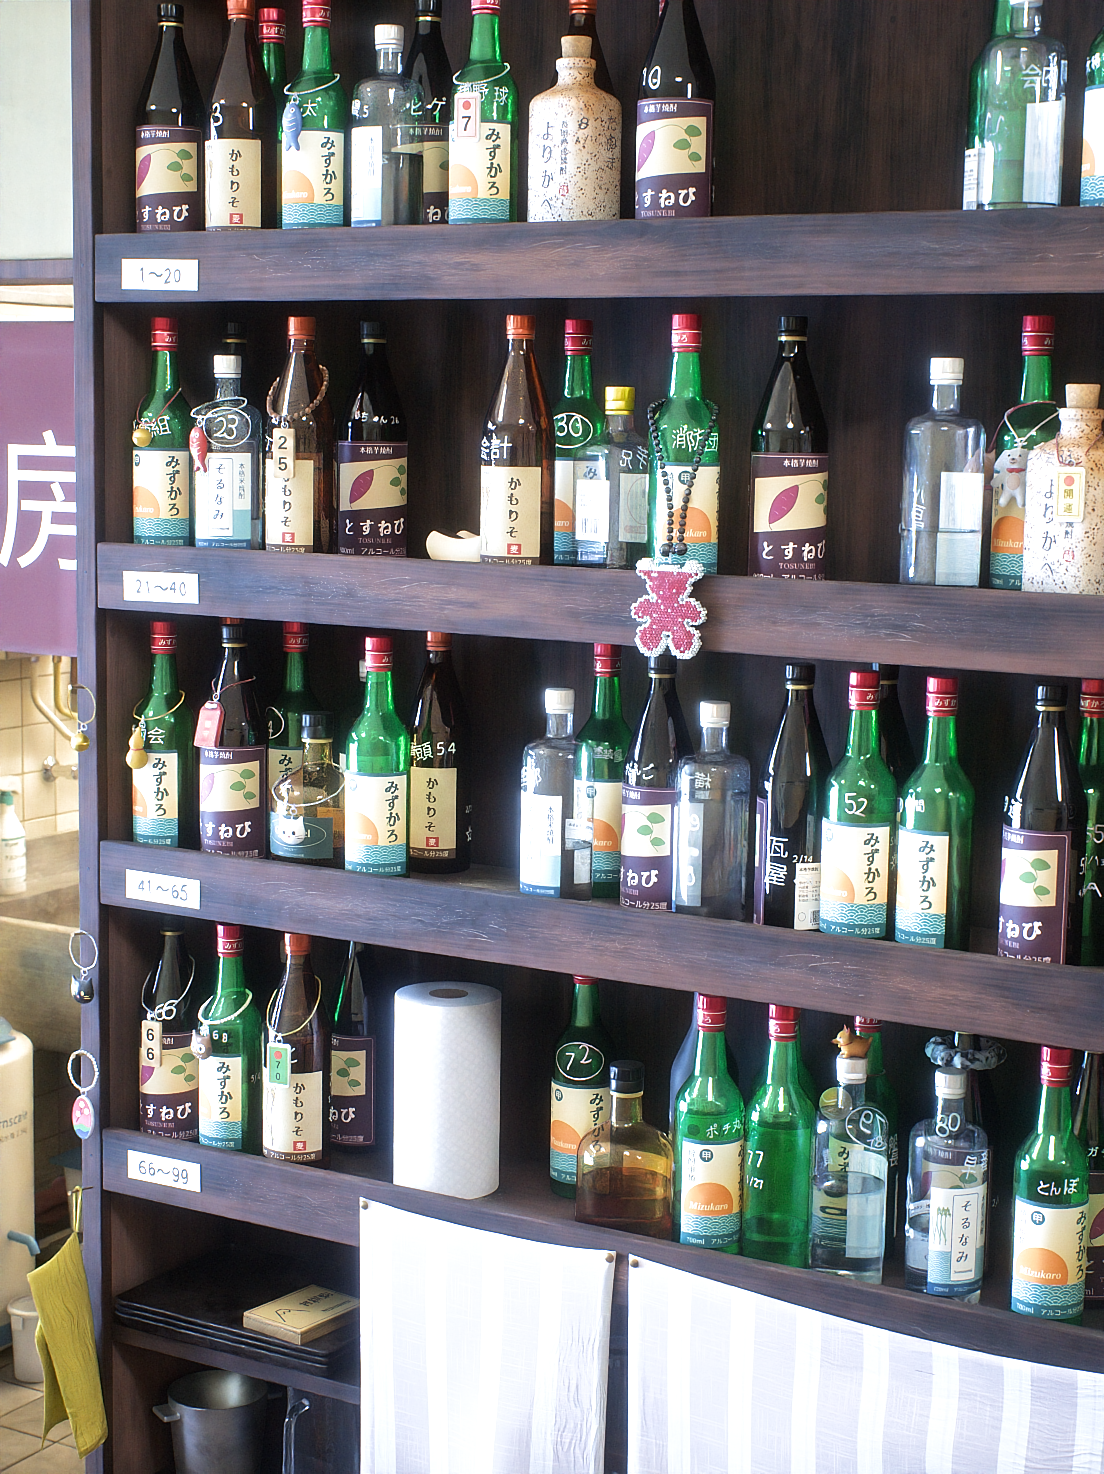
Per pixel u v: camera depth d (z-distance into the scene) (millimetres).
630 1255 2572
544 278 2497
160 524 2828
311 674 3006
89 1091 2936
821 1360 2473
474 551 2696
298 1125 2827
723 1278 2522
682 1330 2551
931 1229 2428
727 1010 2765
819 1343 2472
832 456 2625
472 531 2865
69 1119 5359
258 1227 3148
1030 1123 2596
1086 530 2269
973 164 2375
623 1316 2882
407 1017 2752
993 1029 2341
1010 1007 2329
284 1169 2799
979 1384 2389
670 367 2711
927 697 2402
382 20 2849
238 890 2787
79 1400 2923
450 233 2547
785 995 2449
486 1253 2664
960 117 2511
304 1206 2790
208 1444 2997
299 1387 2848
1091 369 2471
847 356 2603
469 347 2839
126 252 2766
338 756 3000
